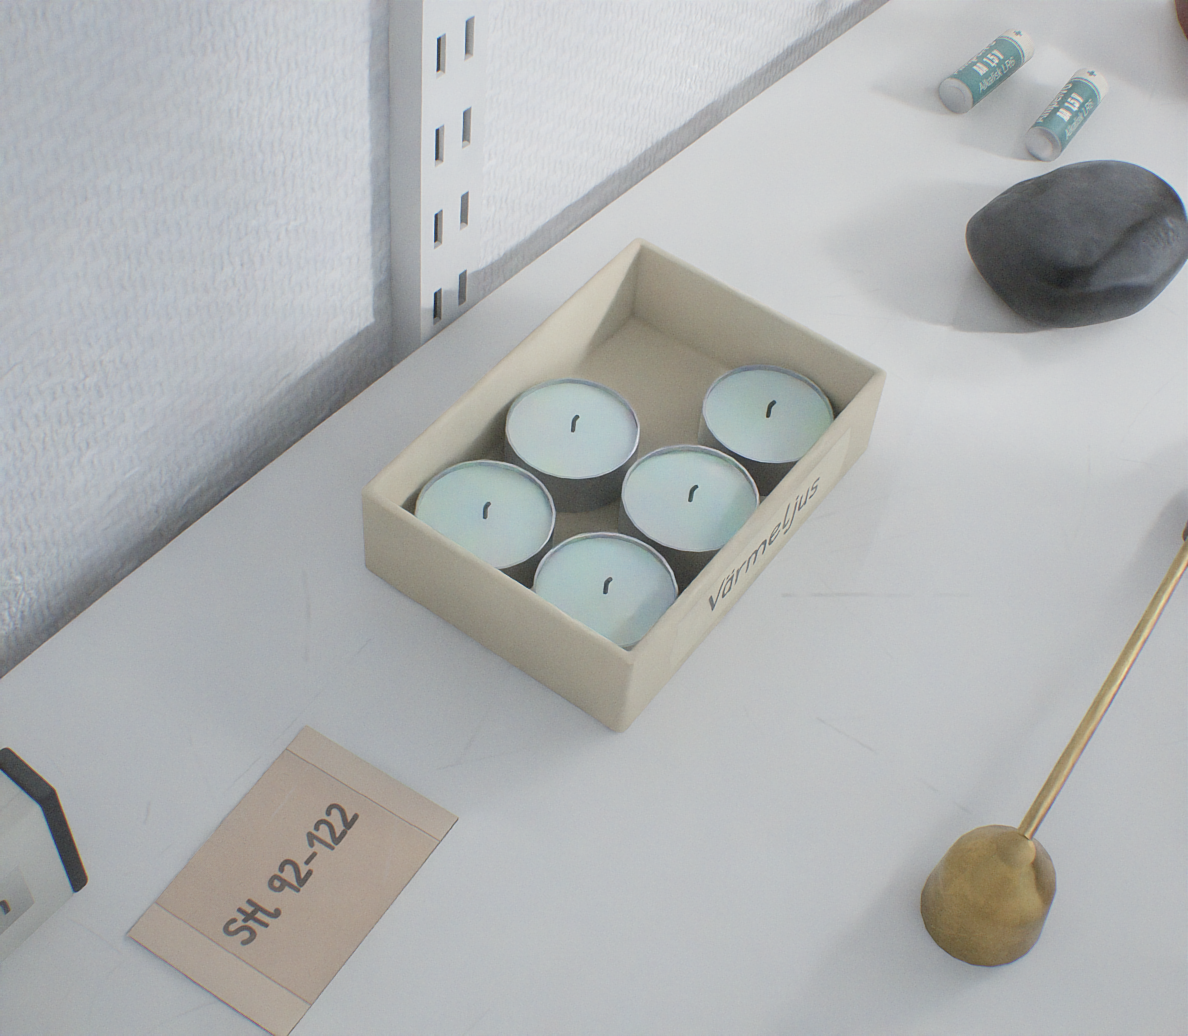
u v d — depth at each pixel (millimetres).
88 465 477
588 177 615
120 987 417
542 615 460
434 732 472
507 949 434
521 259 610
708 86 649
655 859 453
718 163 624
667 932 441
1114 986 438
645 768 470
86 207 420
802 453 519
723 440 520
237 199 467
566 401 525
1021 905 425
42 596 492
